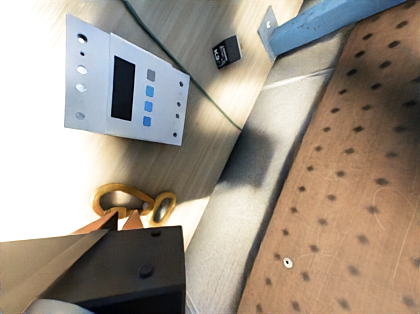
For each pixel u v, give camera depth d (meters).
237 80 0.257
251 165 0.264
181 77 0.154
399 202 0.125
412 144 0.134
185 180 0.230
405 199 0.124
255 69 0.278
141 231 0.094
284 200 0.180
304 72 0.273
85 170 0.158
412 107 0.144
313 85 0.250
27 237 0.144
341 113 0.180
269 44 0.281
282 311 0.144
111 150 0.168
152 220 0.200
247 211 0.234
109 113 0.119
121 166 0.176
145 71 0.129
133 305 0.057
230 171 0.292
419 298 0.105
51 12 0.130
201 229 0.281
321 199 0.157
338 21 0.218
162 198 0.203
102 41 0.116
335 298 0.127
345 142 0.165
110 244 0.082
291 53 0.316
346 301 0.123
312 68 0.266
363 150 0.153
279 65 0.326
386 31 0.187
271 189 0.222
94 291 0.057
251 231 0.217
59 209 0.153
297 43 0.262
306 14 0.240
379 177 0.138
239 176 0.272
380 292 0.115
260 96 0.324
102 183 0.168
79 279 0.062
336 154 0.165
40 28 0.128
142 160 0.188
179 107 0.158
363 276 0.122
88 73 0.114
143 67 0.128
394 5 0.187
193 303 0.237
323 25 0.228
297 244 0.155
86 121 0.118
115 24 0.153
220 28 0.221
